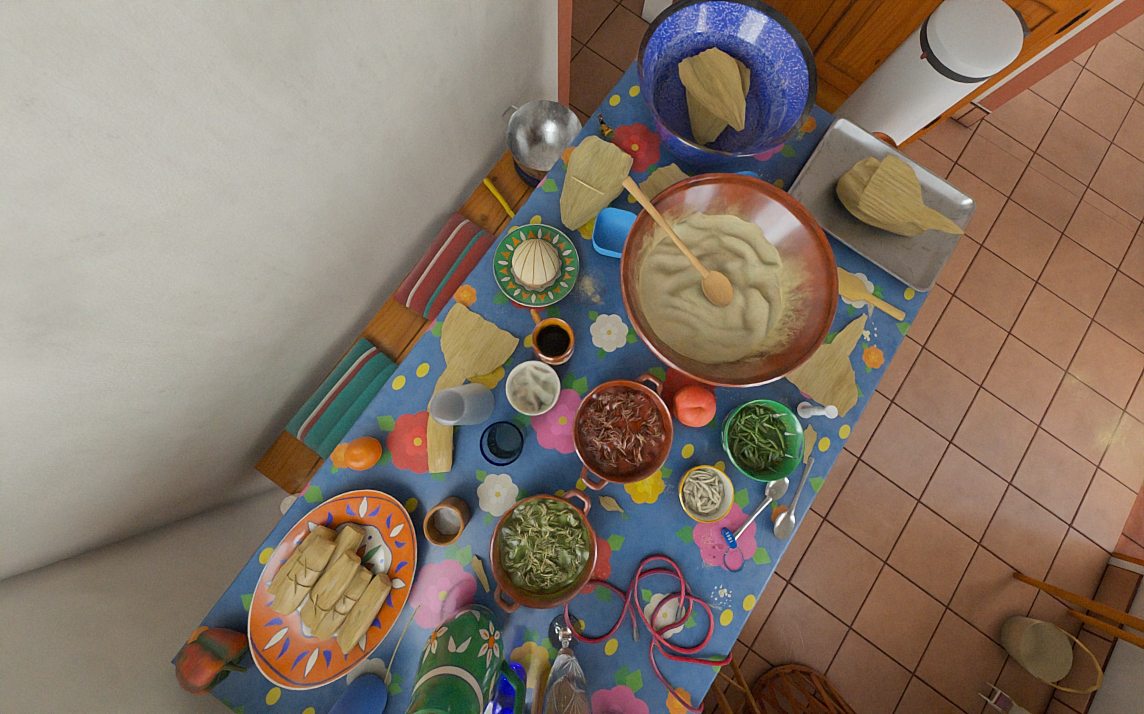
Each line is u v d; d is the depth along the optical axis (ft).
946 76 3.252
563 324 1.809
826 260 1.803
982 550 4.506
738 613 1.952
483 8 2.254
